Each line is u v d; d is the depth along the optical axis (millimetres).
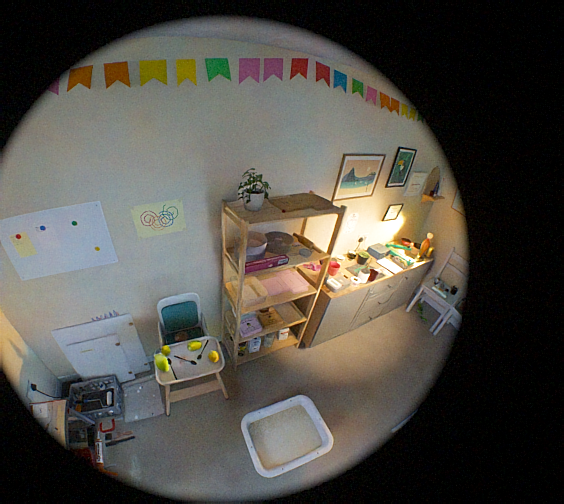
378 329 2265
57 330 1418
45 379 1506
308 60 1034
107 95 856
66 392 1633
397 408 1538
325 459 1303
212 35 816
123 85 857
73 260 1206
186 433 1491
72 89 785
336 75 1113
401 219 2186
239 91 1034
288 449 1321
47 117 807
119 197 1126
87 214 1101
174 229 1341
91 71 765
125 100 894
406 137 1574
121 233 1238
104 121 911
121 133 966
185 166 1159
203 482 1215
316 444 1341
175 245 1407
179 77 890
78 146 927
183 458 1346
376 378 1801
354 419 1526
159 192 1188
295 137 1277
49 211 1019
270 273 1838
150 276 1472
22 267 1108
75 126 877
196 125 1062
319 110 1225
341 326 2001
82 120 875
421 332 2183
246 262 1306
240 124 1131
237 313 1477
